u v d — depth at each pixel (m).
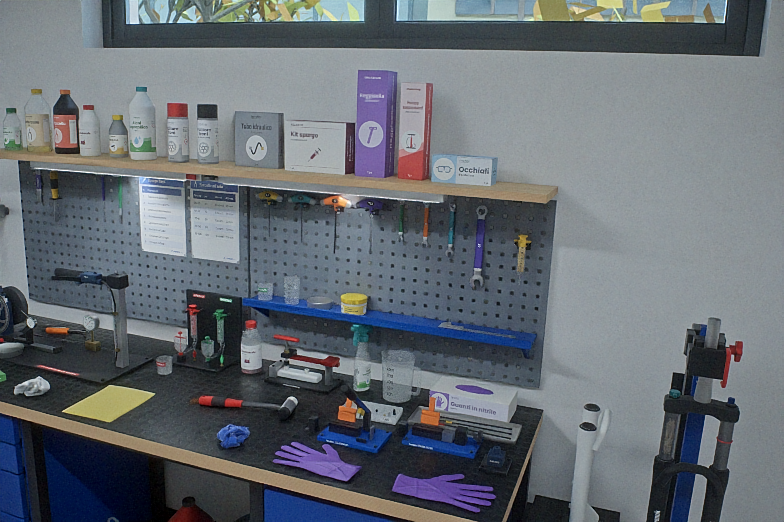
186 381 2.182
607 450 2.049
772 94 1.712
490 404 1.971
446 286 2.101
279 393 2.123
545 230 1.962
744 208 1.788
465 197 2.025
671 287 1.893
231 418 1.943
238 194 2.293
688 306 1.887
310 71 2.140
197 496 2.660
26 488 2.097
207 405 2.019
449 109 2.012
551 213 1.947
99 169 2.249
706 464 1.954
